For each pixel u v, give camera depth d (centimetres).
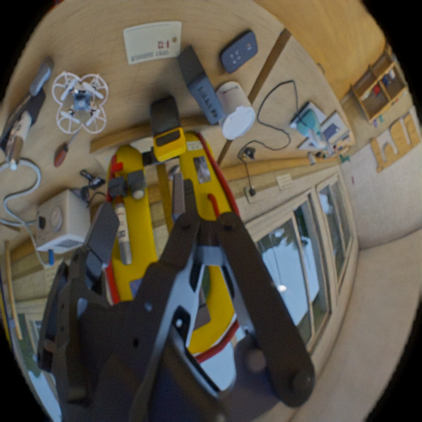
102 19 6.3
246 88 30.3
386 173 81.6
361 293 92.4
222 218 5.2
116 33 9.6
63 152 17.6
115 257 23.2
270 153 77.1
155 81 21.0
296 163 103.6
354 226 169.3
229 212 5.3
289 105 39.8
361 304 80.4
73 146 20.1
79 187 31.9
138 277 23.8
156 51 15.7
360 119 115.4
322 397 40.3
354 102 115.8
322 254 98.3
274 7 43.2
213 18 13.4
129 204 26.5
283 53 20.7
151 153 30.5
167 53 16.9
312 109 40.0
